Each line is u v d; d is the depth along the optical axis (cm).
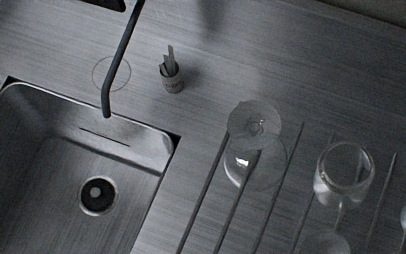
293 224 93.6
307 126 99.2
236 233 93.9
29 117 117.6
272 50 96.8
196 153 99.3
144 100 103.6
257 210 94.9
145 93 104.0
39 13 112.2
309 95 101.1
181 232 94.8
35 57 108.8
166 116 102.1
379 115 98.7
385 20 82.8
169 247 94.1
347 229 92.5
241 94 102.3
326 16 83.3
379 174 95.1
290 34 90.7
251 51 99.7
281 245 92.6
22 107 114.0
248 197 95.8
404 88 90.9
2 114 109.2
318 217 93.6
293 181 96.1
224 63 104.7
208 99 102.5
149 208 96.9
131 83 105.0
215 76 104.0
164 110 102.6
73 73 106.8
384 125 98.0
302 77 100.6
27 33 110.9
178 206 96.4
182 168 98.6
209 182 97.1
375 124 98.2
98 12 108.2
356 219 92.9
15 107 112.4
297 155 97.6
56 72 107.2
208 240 94.0
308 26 86.9
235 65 104.4
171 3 96.1
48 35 110.2
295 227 93.4
